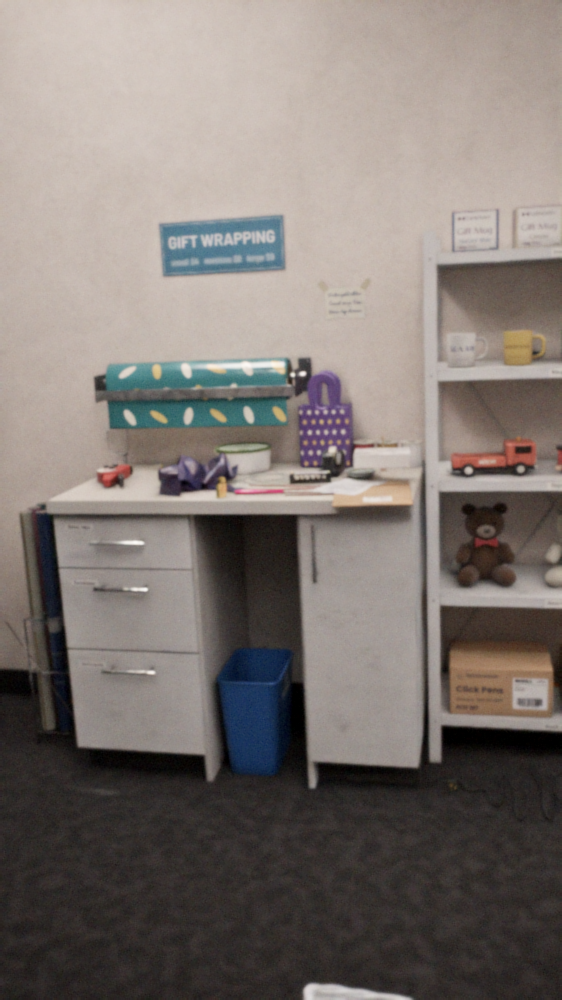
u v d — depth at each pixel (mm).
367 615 2493
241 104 2803
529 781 2654
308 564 2495
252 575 3136
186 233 2926
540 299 2747
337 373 2928
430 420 2552
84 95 2899
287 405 2987
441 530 2968
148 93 2855
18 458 3239
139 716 2718
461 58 2643
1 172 3014
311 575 2501
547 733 2938
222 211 2889
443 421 2891
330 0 2683
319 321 2903
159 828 2506
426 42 2653
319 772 2722
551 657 2990
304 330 2919
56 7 2855
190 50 2799
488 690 2718
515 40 2603
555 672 2998
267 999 1866
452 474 2678
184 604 2603
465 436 2887
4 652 3436
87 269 3027
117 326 3050
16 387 3178
